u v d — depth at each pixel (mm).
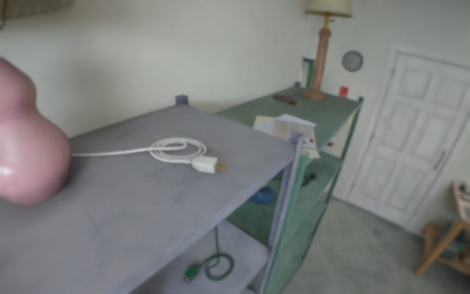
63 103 456
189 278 587
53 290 179
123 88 564
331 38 2208
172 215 289
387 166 2292
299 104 999
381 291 1698
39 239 231
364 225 2444
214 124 569
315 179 1146
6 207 268
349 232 2360
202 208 304
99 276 202
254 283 1011
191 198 321
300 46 1274
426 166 1978
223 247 703
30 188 253
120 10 474
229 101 941
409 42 1709
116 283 198
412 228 2262
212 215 294
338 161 1315
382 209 2490
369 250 2121
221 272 621
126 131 519
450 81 1583
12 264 193
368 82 2124
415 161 2047
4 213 257
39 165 254
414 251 2048
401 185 2239
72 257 217
